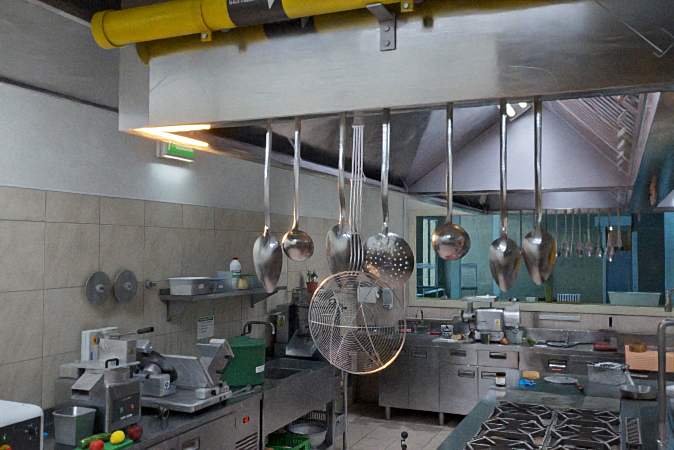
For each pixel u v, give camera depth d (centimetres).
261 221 574.0
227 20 128.0
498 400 417.2
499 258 119.4
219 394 397.0
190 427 359.2
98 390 329.6
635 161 224.0
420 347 679.5
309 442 502.0
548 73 112.2
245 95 136.4
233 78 137.8
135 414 345.7
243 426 414.1
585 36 110.0
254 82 135.7
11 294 335.9
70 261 372.6
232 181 532.9
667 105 120.8
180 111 142.9
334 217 724.7
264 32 135.1
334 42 128.7
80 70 201.7
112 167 405.9
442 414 675.2
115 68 199.4
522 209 521.9
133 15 135.5
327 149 234.7
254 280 561.7
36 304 350.3
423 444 609.6
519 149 322.0
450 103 120.0
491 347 648.5
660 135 153.0
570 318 684.1
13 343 336.6
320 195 691.1
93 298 384.3
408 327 753.4
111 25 137.8
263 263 138.9
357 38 126.7
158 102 145.4
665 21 105.2
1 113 332.6
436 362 672.1
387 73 124.0
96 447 300.6
